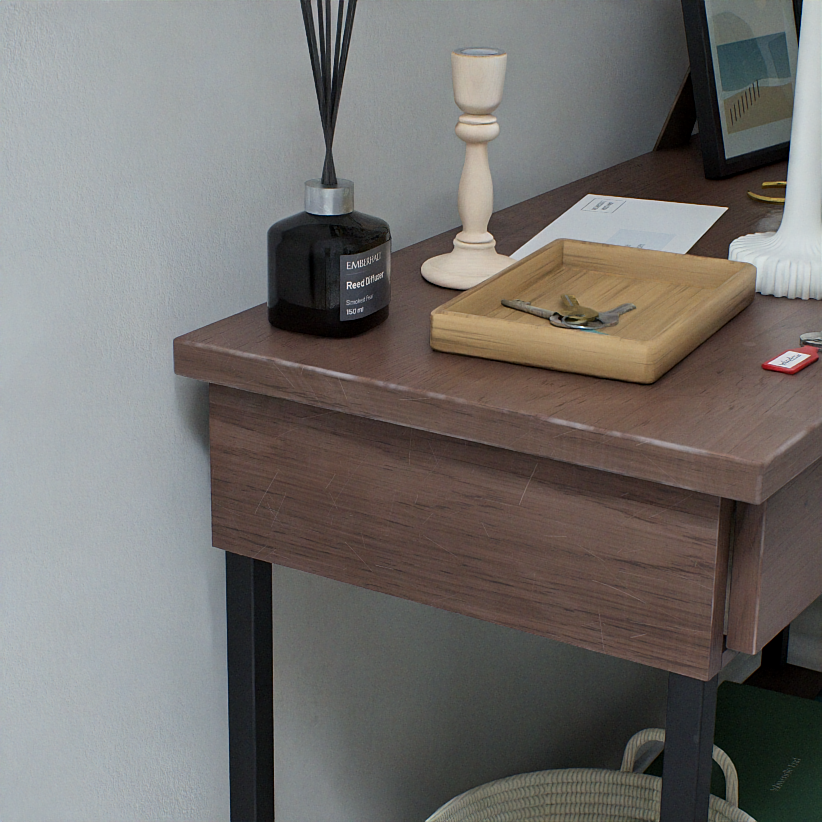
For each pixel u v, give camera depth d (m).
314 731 1.514
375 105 1.426
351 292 1.235
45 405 1.188
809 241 1.360
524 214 1.547
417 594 1.223
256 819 1.352
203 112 1.263
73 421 1.213
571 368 1.186
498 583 1.190
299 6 1.327
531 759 1.845
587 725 1.937
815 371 1.199
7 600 1.192
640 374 1.168
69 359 1.199
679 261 1.345
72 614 1.246
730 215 1.553
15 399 1.165
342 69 1.220
